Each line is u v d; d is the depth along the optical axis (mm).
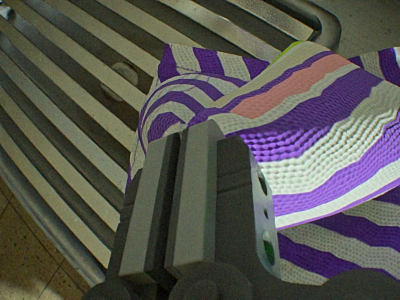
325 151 88
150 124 110
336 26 178
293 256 172
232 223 56
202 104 125
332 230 170
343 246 164
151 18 214
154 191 65
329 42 178
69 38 233
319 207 101
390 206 161
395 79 174
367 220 165
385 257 150
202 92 134
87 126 248
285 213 98
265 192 71
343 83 113
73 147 250
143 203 64
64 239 210
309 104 97
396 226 156
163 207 62
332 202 101
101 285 52
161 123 97
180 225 56
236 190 61
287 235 177
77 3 272
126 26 251
